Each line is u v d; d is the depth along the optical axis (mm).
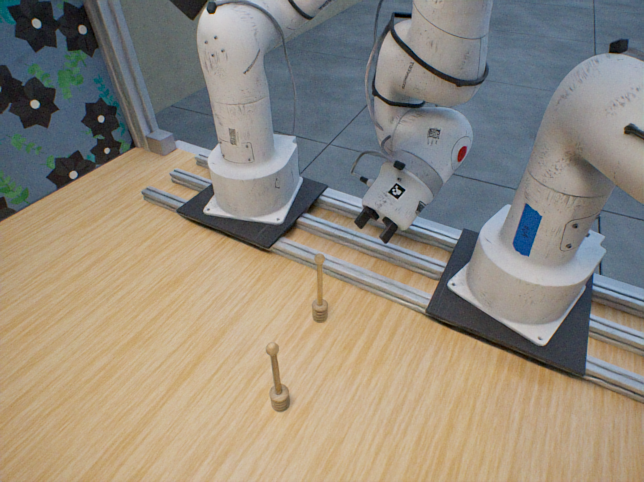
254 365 462
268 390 440
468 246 573
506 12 4869
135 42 2482
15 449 394
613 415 421
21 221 651
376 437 403
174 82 2855
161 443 398
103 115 743
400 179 479
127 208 677
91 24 670
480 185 2155
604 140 303
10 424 411
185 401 430
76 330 496
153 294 539
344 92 3064
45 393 436
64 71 659
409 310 521
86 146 734
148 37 2555
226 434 405
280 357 470
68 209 674
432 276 558
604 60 326
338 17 4665
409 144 483
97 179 741
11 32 579
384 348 479
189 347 479
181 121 2694
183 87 2945
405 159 476
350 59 3610
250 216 608
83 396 434
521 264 438
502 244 457
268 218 609
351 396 435
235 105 513
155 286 550
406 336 492
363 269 547
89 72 695
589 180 359
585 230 401
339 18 4633
